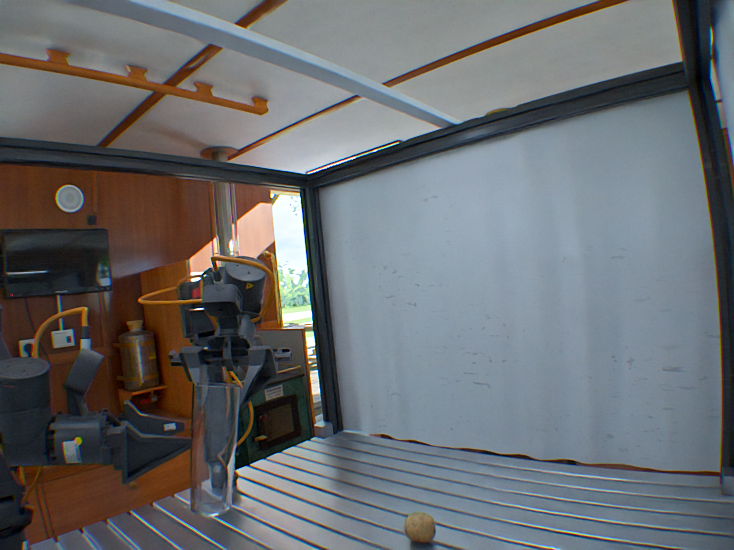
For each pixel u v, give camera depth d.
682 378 0.737
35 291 1.585
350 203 1.214
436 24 1.215
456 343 1.037
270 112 1.746
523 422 0.948
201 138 1.928
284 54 0.580
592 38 1.322
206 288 0.574
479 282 0.995
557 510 0.695
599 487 0.745
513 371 0.957
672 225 0.738
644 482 0.731
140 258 2.038
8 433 0.385
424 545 0.649
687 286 0.727
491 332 0.978
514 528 0.662
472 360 1.016
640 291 0.786
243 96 1.562
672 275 0.743
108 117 1.537
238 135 1.959
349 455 1.070
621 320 0.815
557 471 0.841
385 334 1.165
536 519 0.678
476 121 0.916
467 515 0.726
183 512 0.810
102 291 1.817
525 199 0.909
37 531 1.196
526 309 0.925
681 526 0.568
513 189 0.930
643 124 0.756
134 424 0.521
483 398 1.004
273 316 2.637
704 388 0.715
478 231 0.987
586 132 0.826
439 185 1.039
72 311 0.467
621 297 0.813
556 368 0.894
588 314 0.845
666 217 0.744
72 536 0.699
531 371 0.921
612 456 0.829
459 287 1.025
